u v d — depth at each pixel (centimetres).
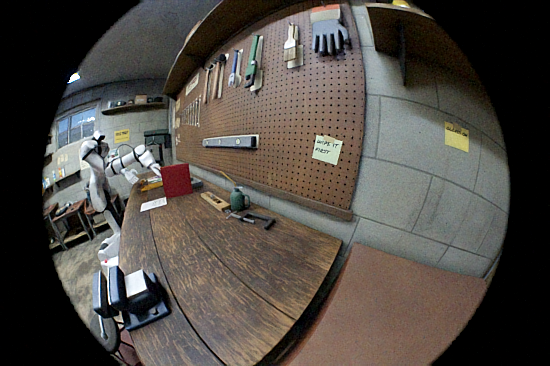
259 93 50.0
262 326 18.2
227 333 15.5
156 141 162.7
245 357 11.0
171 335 10.6
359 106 29.8
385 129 28.3
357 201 39.7
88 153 24.7
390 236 33.8
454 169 15.3
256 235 47.5
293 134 46.5
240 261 35.4
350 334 12.8
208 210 61.5
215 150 84.3
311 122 40.9
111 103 78.3
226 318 18.8
